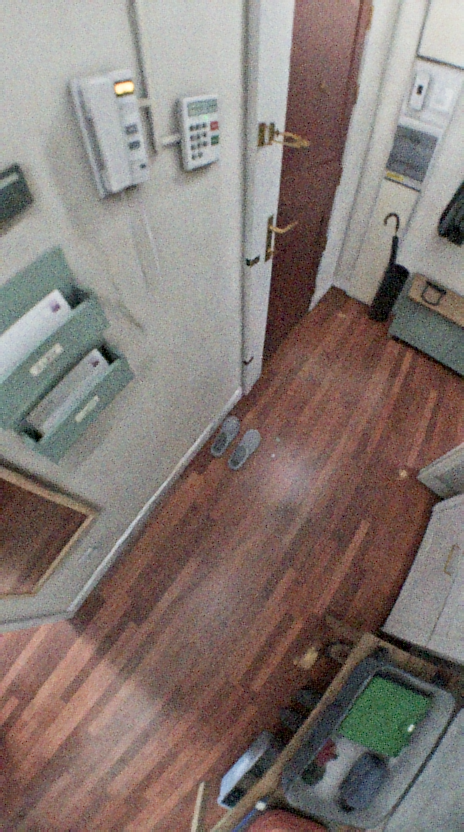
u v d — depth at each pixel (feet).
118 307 2.094
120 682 3.577
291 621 4.122
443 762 1.575
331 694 2.398
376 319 7.073
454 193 3.868
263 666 3.791
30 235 1.198
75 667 3.620
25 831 1.837
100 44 0.707
